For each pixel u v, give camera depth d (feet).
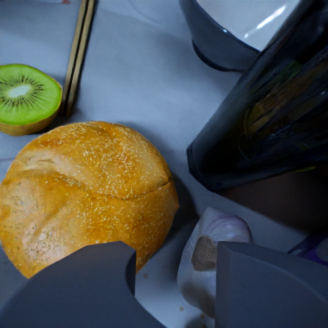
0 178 0.606
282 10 0.979
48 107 0.593
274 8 0.990
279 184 0.871
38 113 0.577
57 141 0.521
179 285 0.596
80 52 0.786
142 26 0.933
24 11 0.794
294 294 0.204
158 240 0.530
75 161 0.508
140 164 0.555
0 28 0.747
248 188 0.824
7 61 0.718
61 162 0.503
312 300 0.184
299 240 0.814
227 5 1.013
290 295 0.209
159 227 0.529
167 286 0.637
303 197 0.884
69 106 0.713
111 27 0.883
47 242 0.450
